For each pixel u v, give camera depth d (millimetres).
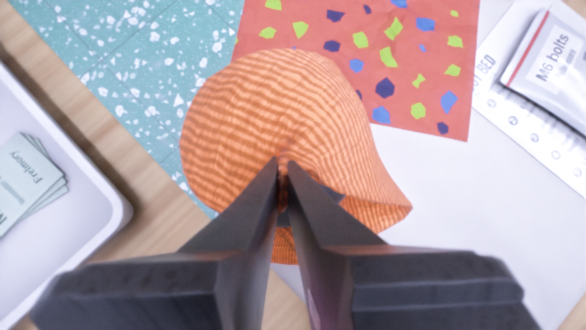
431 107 279
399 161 271
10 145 244
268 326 246
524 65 279
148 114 263
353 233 78
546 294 262
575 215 274
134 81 266
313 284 86
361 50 282
